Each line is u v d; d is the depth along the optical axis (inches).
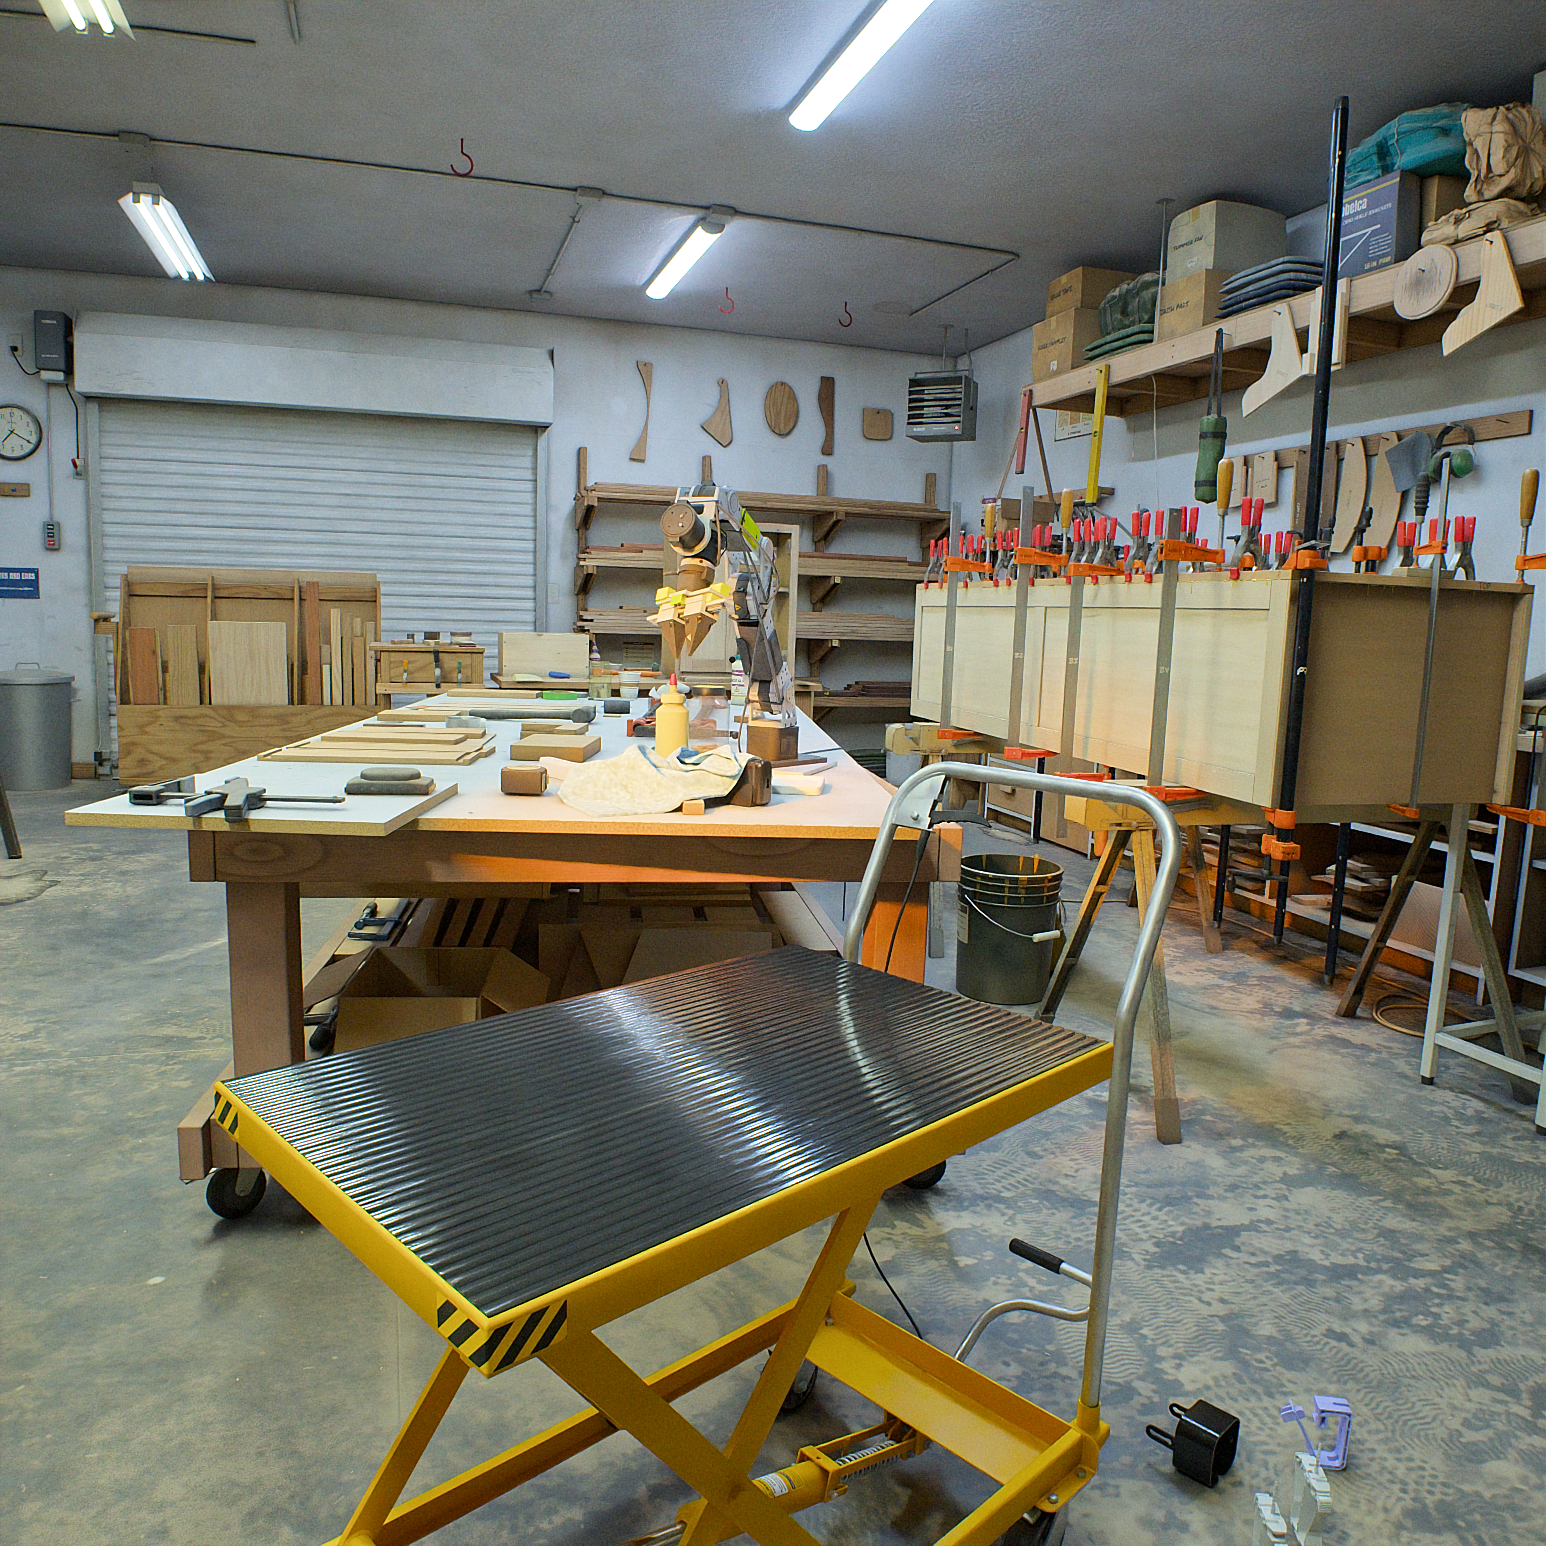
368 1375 61.51
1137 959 48.73
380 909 120.37
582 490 280.57
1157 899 49.11
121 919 146.90
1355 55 134.81
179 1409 57.91
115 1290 67.83
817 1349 58.71
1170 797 99.02
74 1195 78.51
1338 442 182.27
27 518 247.69
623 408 284.11
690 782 73.86
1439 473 159.78
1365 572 111.61
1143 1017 123.50
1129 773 194.27
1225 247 179.70
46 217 208.07
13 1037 106.16
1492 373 156.03
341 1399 59.46
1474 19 124.48
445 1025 76.72
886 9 126.88
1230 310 173.96
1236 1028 120.77
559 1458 50.07
